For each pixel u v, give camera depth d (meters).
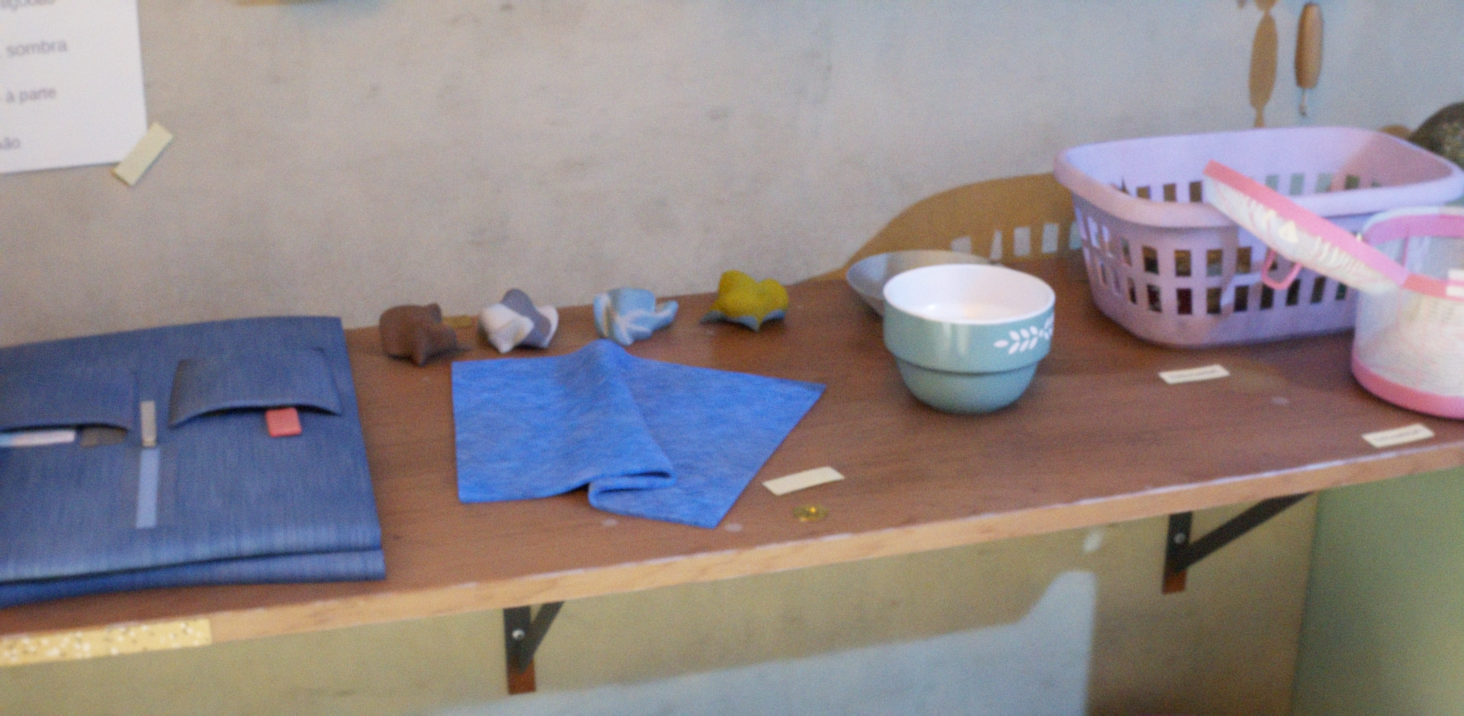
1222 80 1.677
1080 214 1.550
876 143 1.607
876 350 1.471
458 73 1.488
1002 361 1.314
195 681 1.601
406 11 1.460
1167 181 1.582
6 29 1.374
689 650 1.726
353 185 1.495
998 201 1.657
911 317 1.320
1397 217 1.430
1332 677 1.866
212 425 1.259
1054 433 1.324
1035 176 1.658
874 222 1.632
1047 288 1.363
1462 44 1.737
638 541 1.176
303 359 1.344
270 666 1.616
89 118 1.415
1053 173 1.526
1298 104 1.707
